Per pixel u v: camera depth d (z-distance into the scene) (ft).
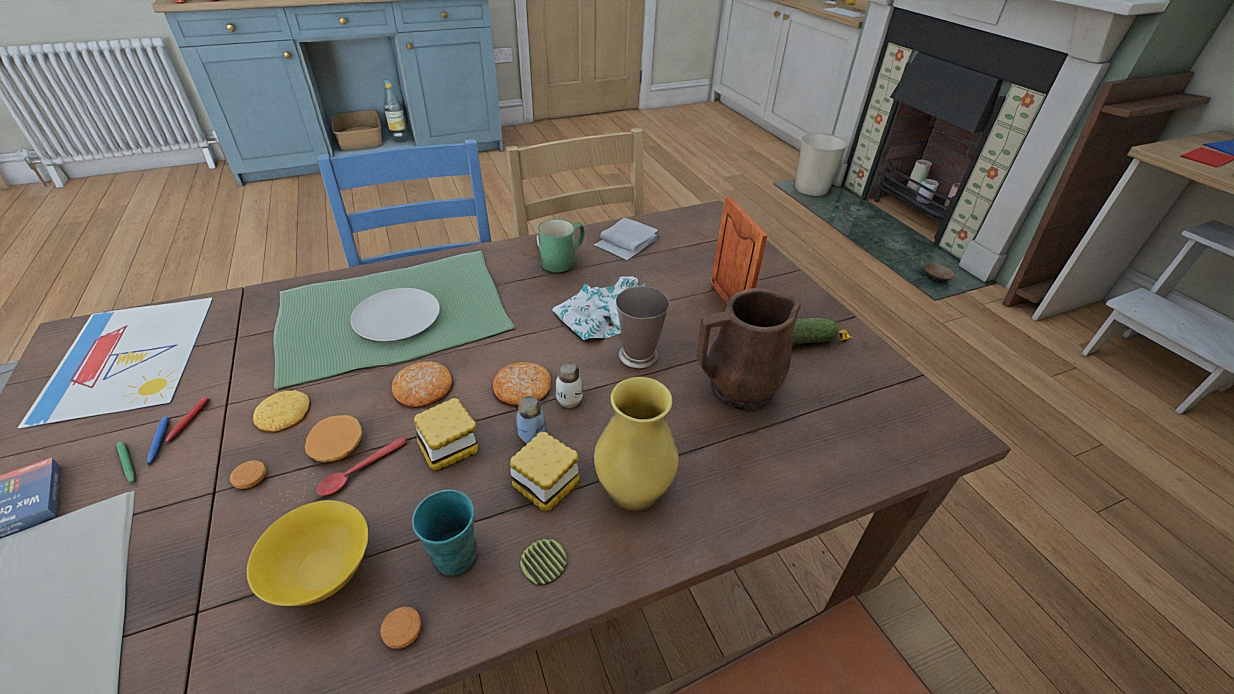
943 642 3.141
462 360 3.364
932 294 8.188
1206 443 6.183
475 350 3.433
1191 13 6.223
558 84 12.876
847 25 9.990
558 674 4.310
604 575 2.377
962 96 8.121
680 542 2.499
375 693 2.028
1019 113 7.595
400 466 2.777
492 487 2.696
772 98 12.285
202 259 8.518
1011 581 4.944
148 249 8.699
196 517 2.544
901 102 8.973
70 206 9.669
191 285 8.012
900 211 10.162
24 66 9.381
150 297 7.782
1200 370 7.088
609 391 3.195
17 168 10.104
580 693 4.215
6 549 2.402
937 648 3.117
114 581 2.307
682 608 4.710
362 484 2.694
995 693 2.953
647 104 13.923
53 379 3.173
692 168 11.377
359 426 2.870
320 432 2.848
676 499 2.666
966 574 4.985
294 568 2.340
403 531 2.513
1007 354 7.241
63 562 2.366
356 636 2.173
